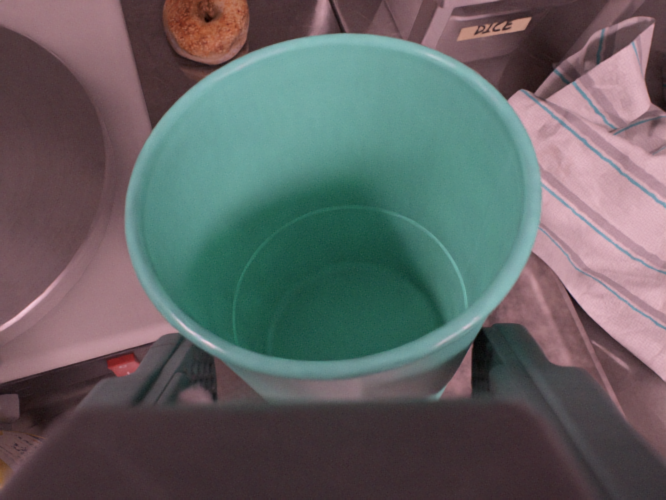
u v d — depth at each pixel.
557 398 0.088
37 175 0.358
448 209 0.140
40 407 0.415
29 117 0.372
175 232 0.115
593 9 0.652
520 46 0.614
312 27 0.581
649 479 0.069
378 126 0.133
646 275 0.516
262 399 0.440
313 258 0.186
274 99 0.124
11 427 0.368
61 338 0.346
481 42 0.558
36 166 0.360
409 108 0.123
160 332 0.358
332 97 0.127
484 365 0.117
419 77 0.114
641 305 0.498
